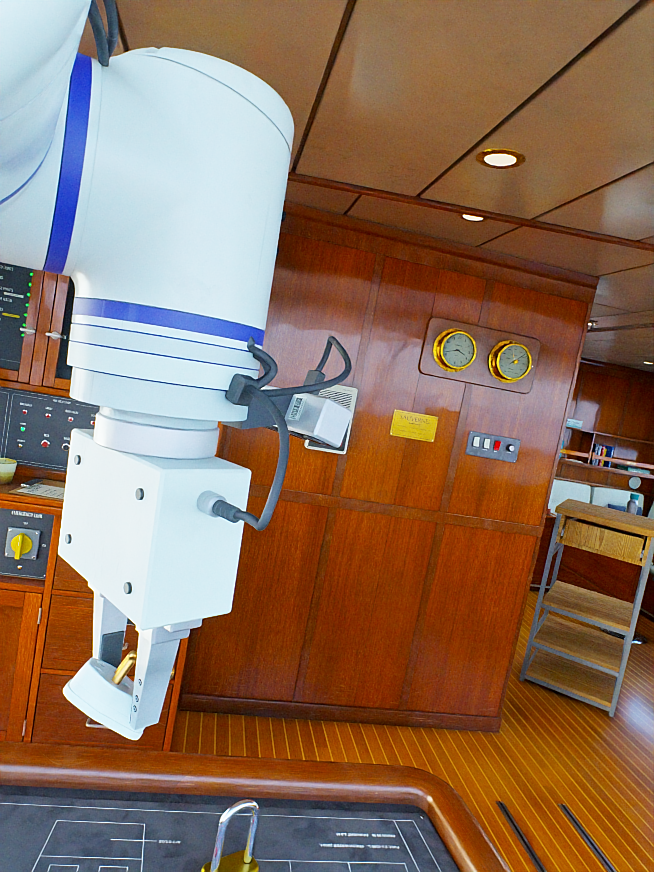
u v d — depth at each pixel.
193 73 0.257
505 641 2.569
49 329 1.940
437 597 2.486
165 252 0.264
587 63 0.849
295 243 2.206
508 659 2.582
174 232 0.263
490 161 1.248
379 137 1.209
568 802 2.209
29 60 0.108
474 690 2.572
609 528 3.398
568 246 2.085
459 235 2.204
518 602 2.556
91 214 0.250
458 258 2.316
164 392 0.274
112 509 0.300
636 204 1.393
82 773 0.652
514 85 0.937
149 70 0.257
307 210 2.194
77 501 0.332
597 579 3.979
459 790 2.166
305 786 0.700
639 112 0.967
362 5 0.786
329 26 0.844
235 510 0.265
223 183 0.268
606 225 1.582
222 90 0.261
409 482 2.401
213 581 0.296
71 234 0.254
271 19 0.845
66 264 0.271
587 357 5.228
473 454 2.430
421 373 2.353
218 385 0.285
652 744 2.745
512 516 2.500
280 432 0.260
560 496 5.263
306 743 2.281
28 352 1.938
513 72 0.900
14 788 0.634
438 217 2.035
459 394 2.391
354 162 1.369
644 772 2.500
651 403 5.474
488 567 2.510
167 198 0.259
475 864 0.619
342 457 2.335
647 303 2.725
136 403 0.273
